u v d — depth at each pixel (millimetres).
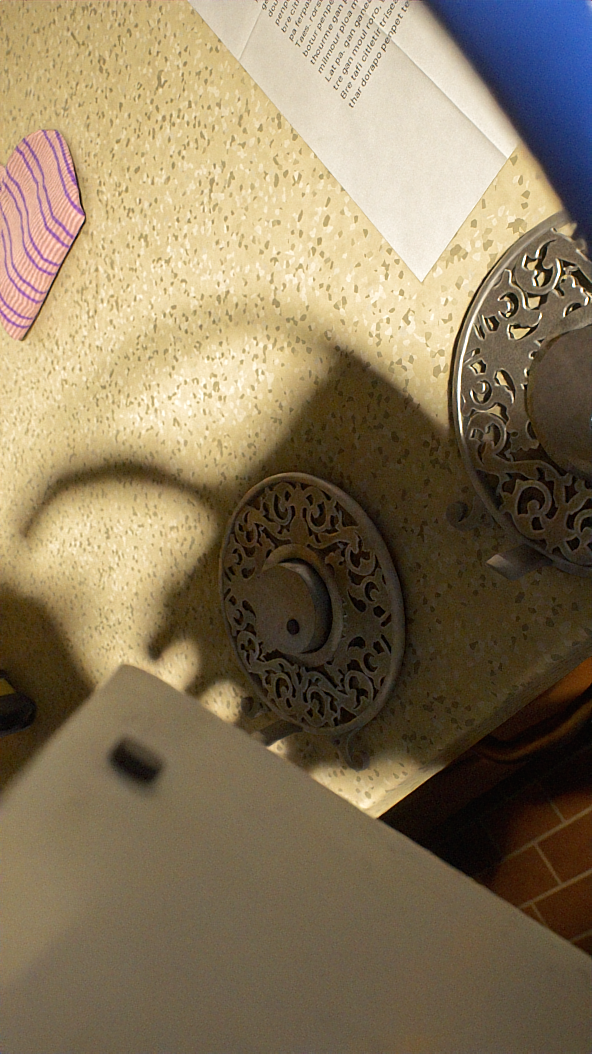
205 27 315
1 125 447
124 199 370
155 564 391
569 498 231
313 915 60
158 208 352
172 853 55
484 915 94
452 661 269
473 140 237
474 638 261
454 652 268
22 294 424
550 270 226
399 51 251
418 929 73
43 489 466
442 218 248
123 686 89
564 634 237
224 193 320
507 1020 65
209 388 343
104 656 440
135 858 51
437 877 97
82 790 55
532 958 89
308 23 276
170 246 350
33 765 54
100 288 395
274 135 296
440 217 249
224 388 336
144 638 407
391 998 55
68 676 475
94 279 397
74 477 438
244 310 320
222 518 348
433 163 248
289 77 286
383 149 261
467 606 261
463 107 238
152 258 360
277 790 88
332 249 283
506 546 248
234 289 323
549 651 242
